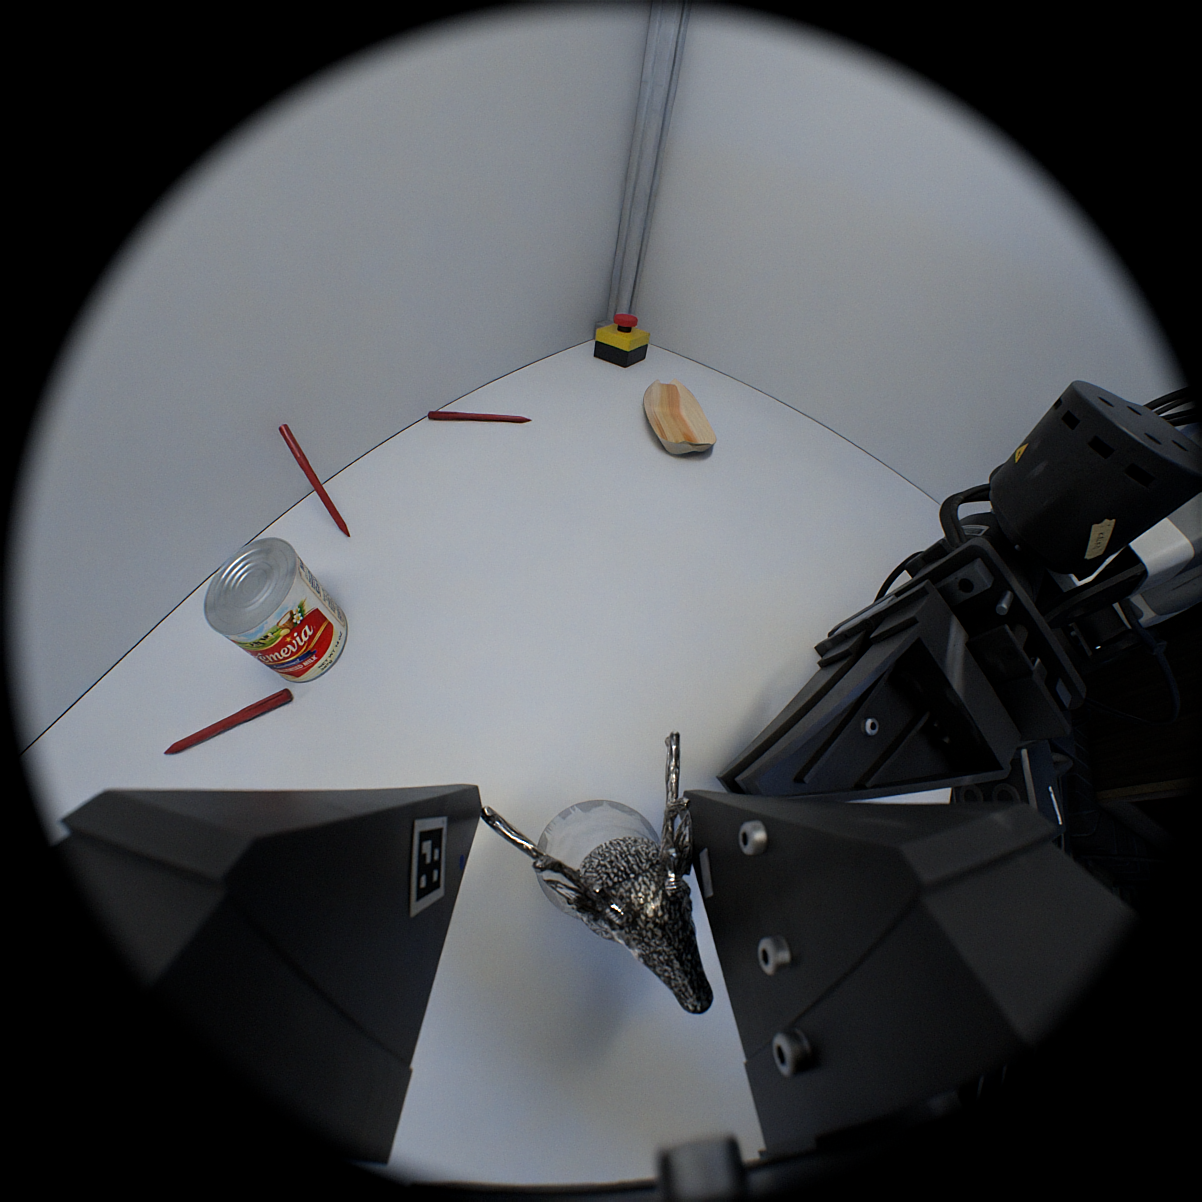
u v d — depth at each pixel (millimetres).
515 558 341
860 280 383
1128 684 944
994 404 379
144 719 197
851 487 494
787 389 580
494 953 181
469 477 388
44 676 157
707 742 278
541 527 364
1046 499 95
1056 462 87
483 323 417
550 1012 165
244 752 210
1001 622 95
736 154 333
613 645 310
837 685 116
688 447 432
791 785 102
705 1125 130
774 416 565
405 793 69
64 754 162
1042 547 102
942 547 139
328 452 345
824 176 306
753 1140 125
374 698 256
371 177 193
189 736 197
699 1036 163
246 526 296
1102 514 79
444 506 363
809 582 378
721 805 79
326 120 142
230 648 248
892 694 115
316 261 209
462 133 215
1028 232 226
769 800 75
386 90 151
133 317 130
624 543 367
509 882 208
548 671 291
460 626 299
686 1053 157
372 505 352
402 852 53
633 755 267
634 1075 147
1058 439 85
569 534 363
